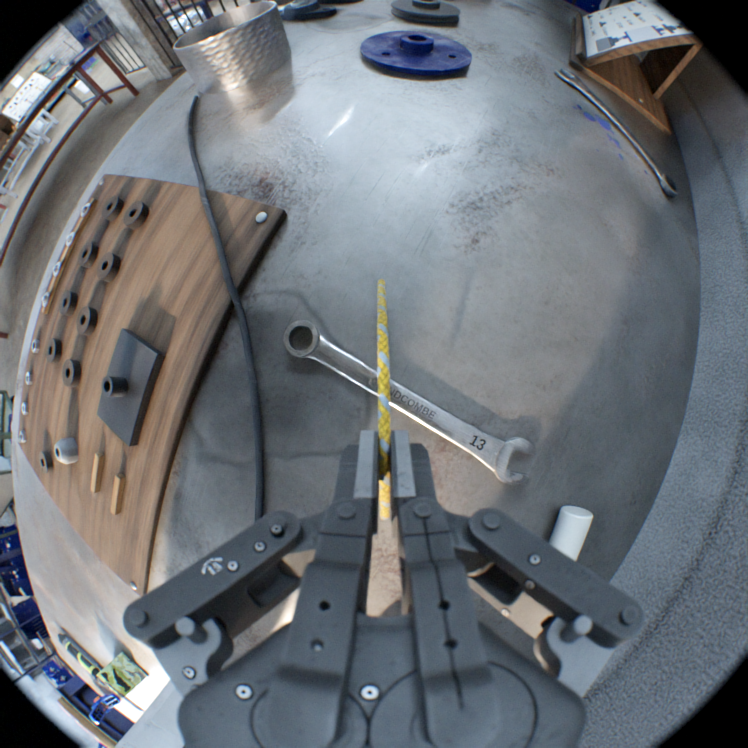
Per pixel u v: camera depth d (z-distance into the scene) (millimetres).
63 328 184
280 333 180
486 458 166
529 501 169
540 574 53
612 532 163
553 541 153
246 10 130
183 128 196
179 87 204
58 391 181
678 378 164
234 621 56
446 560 61
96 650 179
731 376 114
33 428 183
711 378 138
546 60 183
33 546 190
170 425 173
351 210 182
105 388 151
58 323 184
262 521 73
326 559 63
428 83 186
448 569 55
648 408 166
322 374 178
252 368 175
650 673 55
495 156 179
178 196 181
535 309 174
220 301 174
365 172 183
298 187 185
